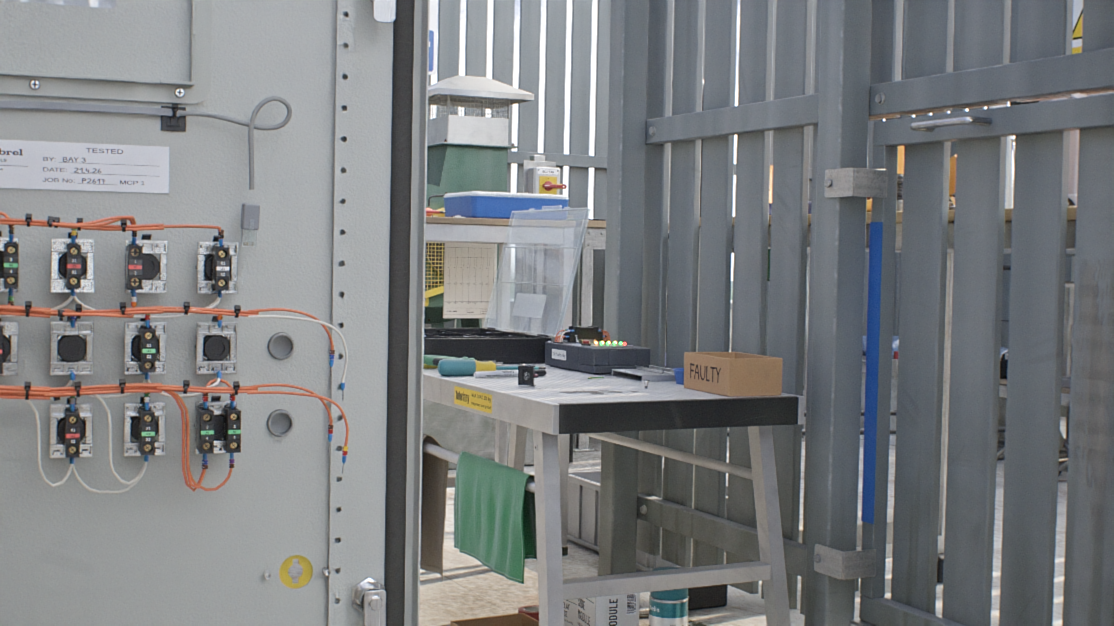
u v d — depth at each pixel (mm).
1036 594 1966
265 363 1128
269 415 1136
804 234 2473
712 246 2725
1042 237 1958
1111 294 1848
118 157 1080
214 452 1093
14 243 1010
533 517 2237
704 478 2749
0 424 1058
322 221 1140
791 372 2491
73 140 1068
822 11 2262
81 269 1053
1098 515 1867
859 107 2238
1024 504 1987
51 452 1050
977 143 2074
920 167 2187
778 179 2528
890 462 5082
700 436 2762
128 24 1079
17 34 1051
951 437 2123
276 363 1131
